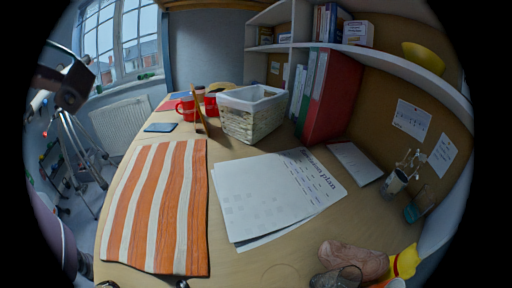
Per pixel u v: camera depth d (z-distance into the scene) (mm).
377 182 287
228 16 842
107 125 899
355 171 323
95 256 75
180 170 317
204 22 819
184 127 507
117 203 200
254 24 838
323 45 305
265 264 160
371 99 358
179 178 295
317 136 421
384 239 145
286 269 150
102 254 89
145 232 172
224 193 276
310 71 341
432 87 75
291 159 375
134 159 329
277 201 264
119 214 182
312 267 147
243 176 319
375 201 236
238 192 280
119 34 628
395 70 177
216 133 477
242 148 412
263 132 443
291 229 212
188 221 212
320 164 358
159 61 999
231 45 1014
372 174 304
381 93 310
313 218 228
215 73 1124
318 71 310
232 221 221
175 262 137
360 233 179
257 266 157
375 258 85
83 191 684
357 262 97
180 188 273
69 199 510
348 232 189
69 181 687
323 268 141
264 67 1113
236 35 969
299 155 390
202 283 124
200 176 306
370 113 375
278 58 915
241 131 420
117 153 1096
